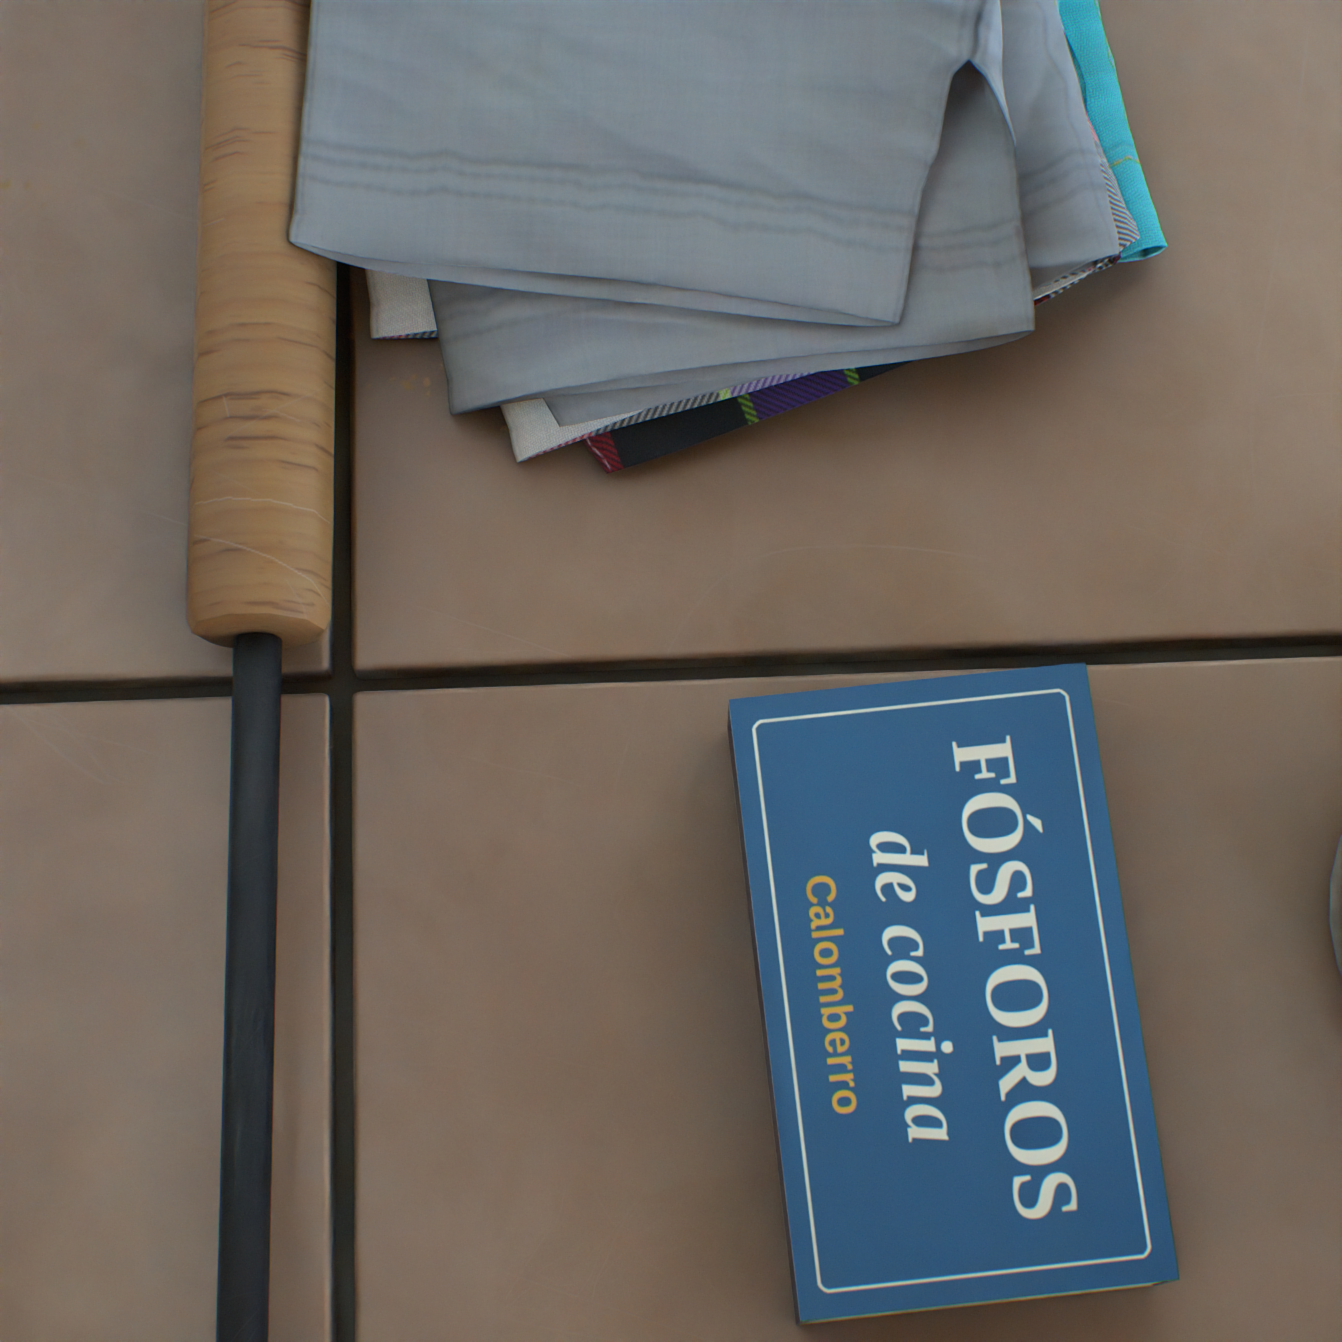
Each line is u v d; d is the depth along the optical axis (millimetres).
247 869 487
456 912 503
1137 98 547
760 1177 490
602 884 505
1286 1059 496
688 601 519
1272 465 527
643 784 510
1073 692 491
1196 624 518
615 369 513
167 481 525
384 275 530
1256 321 534
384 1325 484
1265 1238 488
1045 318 535
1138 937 502
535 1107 494
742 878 505
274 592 492
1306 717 513
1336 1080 495
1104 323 534
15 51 549
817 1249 465
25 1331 483
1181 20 552
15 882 505
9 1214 489
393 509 524
